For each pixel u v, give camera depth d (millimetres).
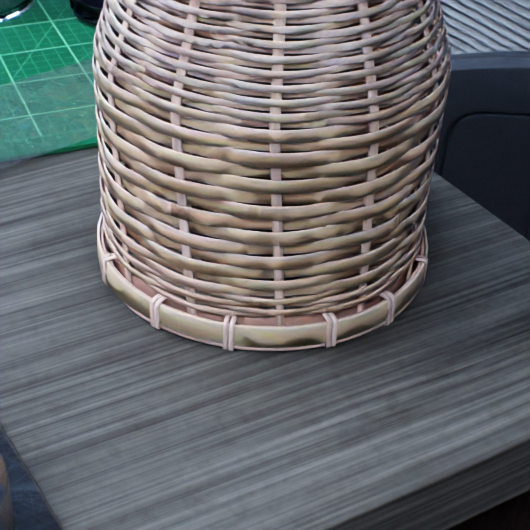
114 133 515
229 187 490
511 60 1107
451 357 538
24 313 557
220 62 465
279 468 475
